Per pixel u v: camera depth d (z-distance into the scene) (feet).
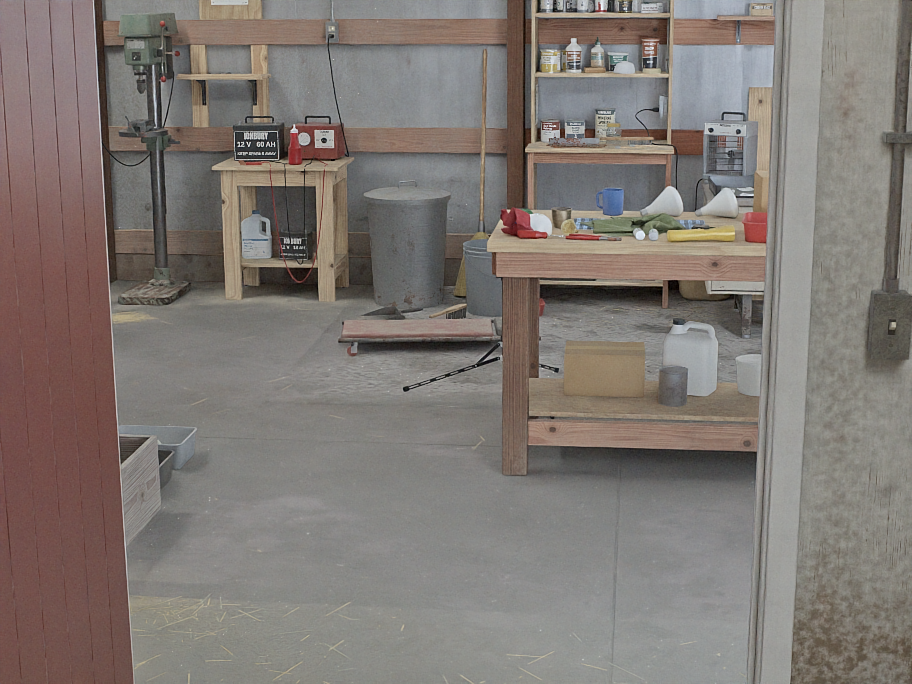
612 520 16.430
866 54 7.788
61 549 7.927
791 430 8.256
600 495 17.224
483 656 13.148
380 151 28.476
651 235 17.122
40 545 7.630
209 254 29.356
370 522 16.413
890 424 8.230
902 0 7.637
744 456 18.585
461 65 28.050
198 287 28.956
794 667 8.626
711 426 17.572
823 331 8.153
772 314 8.269
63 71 7.788
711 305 27.122
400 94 28.310
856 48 7.787
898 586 8.440
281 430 19.769
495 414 20.442
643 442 17.706
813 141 7.880
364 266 29.036
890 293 7.949
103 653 8.588
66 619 8.006
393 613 14.052
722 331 25.133
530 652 13.220
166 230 29.352
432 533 16.078
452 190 28.622
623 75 26.795
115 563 8.765
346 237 28.649
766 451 8.437
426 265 26.842
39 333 7.561
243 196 28.697
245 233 28.116
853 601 8.492
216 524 16.370
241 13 28.175
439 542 15.821
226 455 18.740
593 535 15.992
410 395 21.394
